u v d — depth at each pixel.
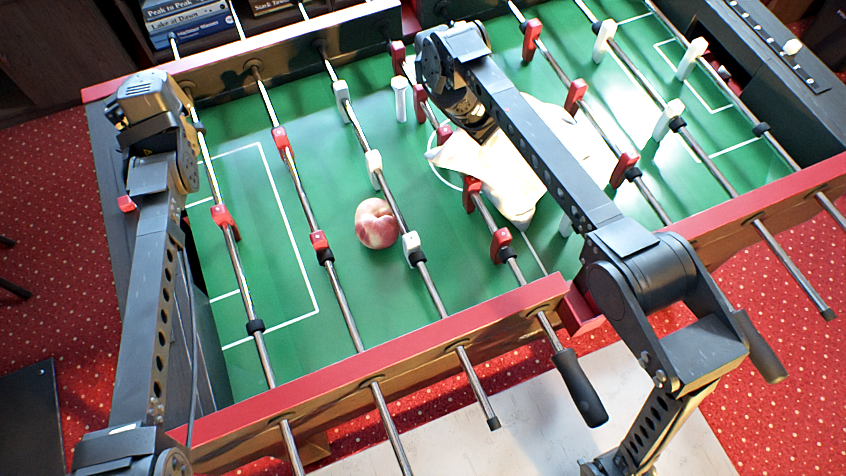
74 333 1.761
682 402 0.474
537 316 0.863
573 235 1.015
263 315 0.952
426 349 0.801
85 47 1.969
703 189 1.057
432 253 1.002
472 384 0.814
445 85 0.772
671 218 1.029
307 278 0.983
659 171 1.077
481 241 1.012
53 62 1.967
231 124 1.146
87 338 1.753
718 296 0.466
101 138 0.991
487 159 0.901
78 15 1.860
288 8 2.297
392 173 1.084
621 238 0.491
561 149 0.576
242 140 1.126
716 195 1.051
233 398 0.878
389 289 0.971
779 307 1.768
